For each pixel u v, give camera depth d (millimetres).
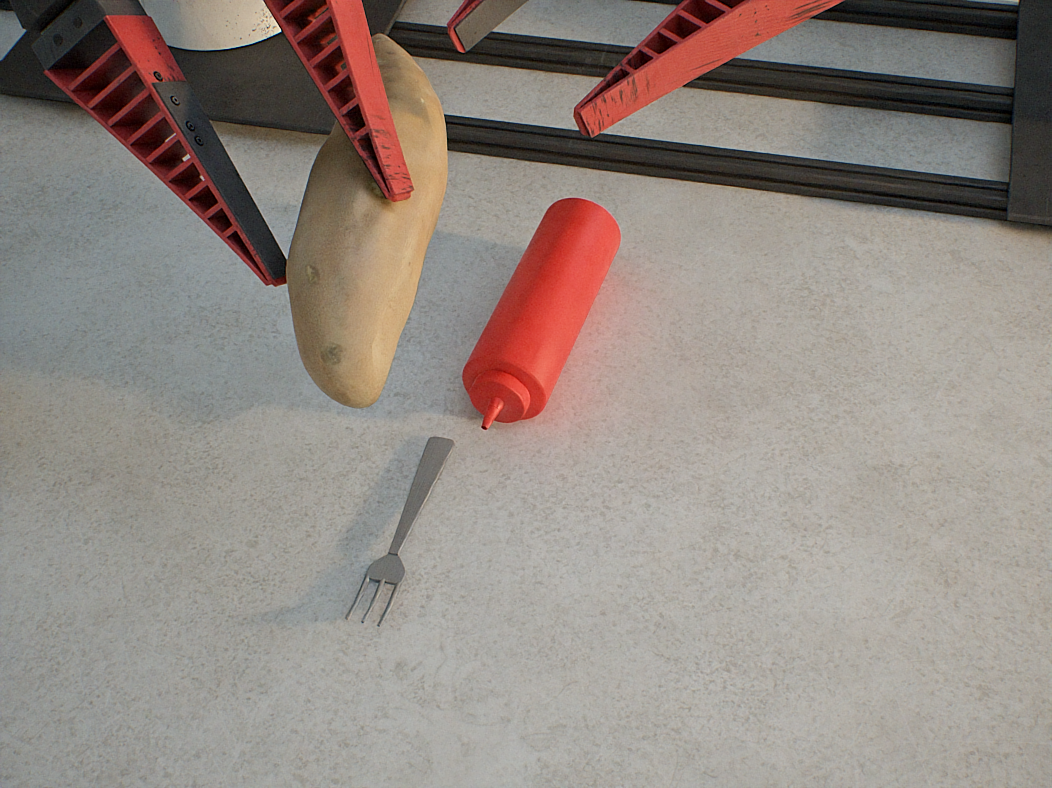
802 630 806
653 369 946
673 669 793
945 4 1183
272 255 583
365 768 761
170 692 797
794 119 1119
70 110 1170
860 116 1118
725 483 879
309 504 883
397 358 963
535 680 792
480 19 632
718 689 783
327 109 1110
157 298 1014
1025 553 834
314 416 931
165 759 769
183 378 960
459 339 973
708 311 980
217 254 1042
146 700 794
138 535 872
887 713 769
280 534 868
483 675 796
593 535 857
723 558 842
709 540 851
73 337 991
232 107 1118
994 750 751
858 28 1198
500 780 752
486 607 826
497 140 1091
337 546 860
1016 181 1017
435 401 936
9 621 834
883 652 794
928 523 852
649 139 1077
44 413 944
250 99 1124
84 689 801
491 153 1101
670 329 970
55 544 870
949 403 915
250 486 894
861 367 939
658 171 1073
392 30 1190
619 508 870
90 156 1127
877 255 1011
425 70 1185
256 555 858
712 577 833
